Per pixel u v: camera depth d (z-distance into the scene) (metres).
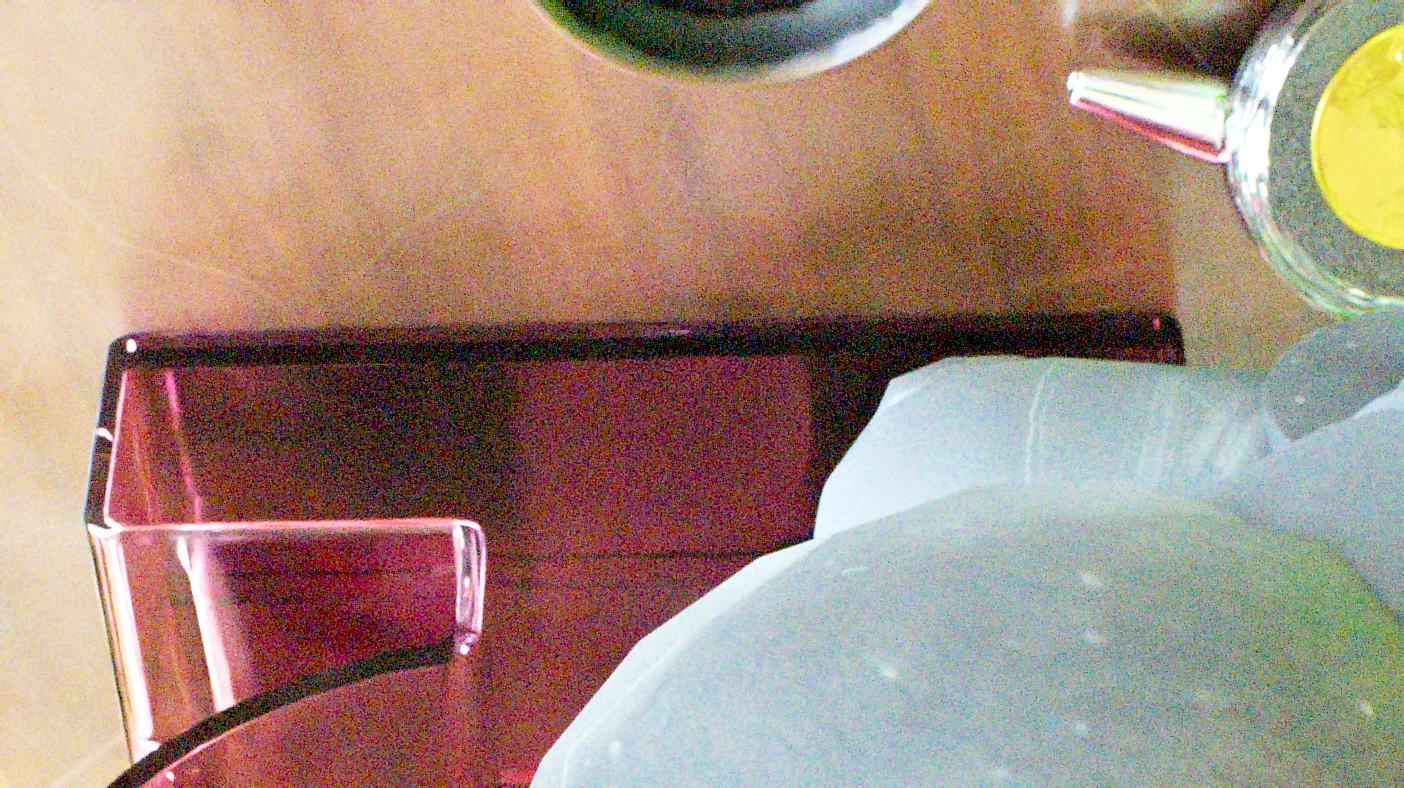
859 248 0.387
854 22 0.304
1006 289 0.390
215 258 0.391
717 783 0.089
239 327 0.398
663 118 0.375
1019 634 0.088
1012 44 0.366
